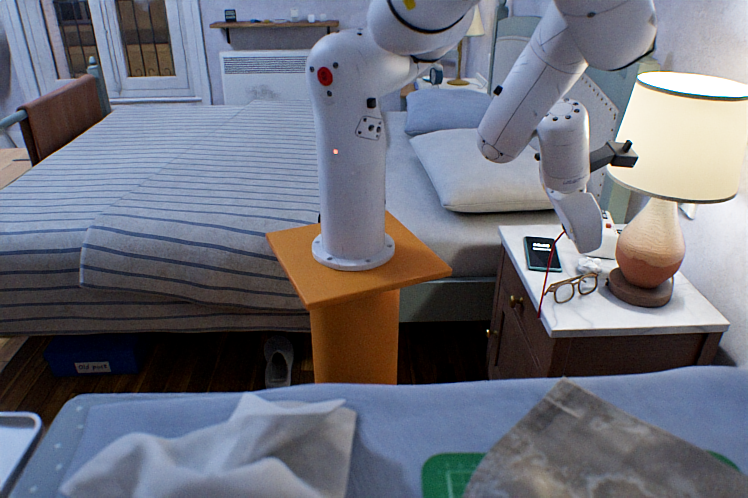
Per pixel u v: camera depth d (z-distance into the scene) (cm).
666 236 99.1
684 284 112.6
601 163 84.8
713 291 109.8
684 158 86.2
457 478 38.0
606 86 141.0
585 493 36.5
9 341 187.7
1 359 179.1
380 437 41.7
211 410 43.6
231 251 140.6
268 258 141.4
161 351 184.4
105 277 140.6
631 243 102.3
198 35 343.1
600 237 84.3
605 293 109.6
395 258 79.3
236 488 28.9
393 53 62.5
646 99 88.6
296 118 229.8
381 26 59.4
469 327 197.4
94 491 32.9
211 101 365.7
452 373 175.7
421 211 160.4
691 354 105.8
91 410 43.3
